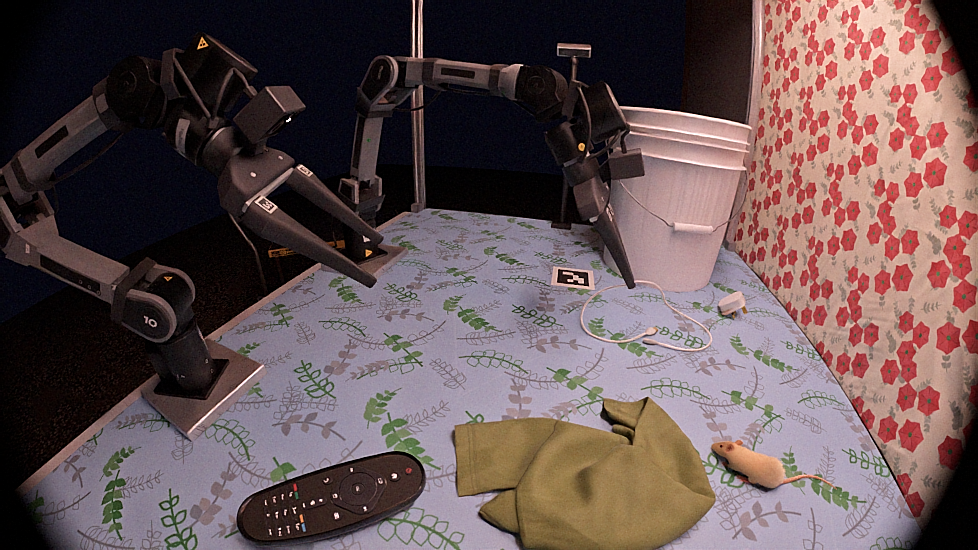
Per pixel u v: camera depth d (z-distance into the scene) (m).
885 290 0.293
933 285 0.201
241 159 0.277
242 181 0.257
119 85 0.195
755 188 0.769
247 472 0.281
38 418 0.848
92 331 1.639
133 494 0.208
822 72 0.427
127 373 1.380
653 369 0.451
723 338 0.506
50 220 0.231
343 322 0.552
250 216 0.256
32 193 0.198
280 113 0.262
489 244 0.879
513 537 0.249
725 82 1.112
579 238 0.932
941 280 0.189
